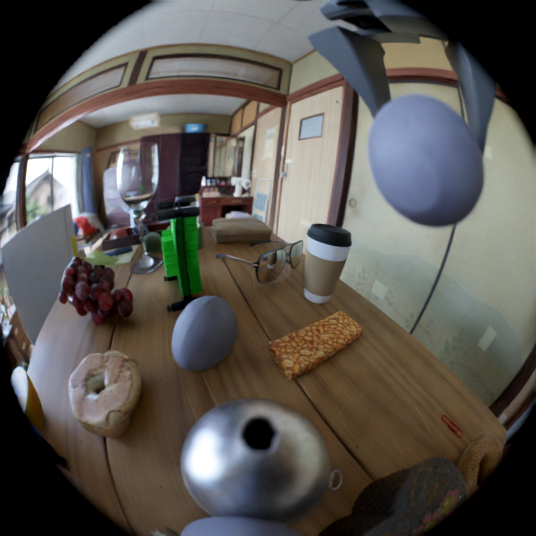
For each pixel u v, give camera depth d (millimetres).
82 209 1841
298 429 89
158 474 57
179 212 171
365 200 1090
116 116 1625
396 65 454
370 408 130
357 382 158
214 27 482
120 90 585
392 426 109
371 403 135
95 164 2068
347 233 221
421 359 178
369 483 66
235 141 2302
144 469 55
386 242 1008
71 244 396
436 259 720
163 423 97
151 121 1692
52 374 58
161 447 79
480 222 425
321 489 57
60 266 340
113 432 58
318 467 68
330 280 246
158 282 267
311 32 608
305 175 1531
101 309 143
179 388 131
